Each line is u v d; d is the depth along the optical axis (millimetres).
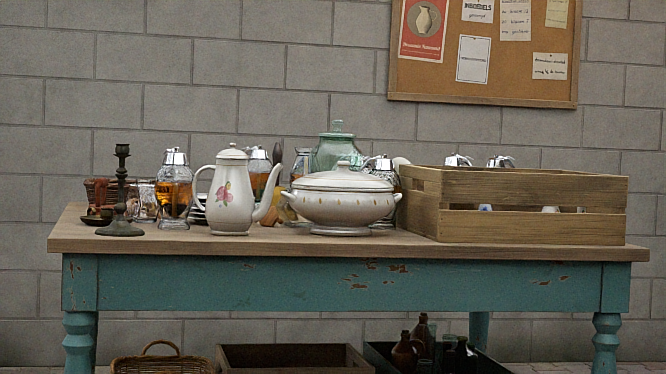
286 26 4295
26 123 4093
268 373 2753
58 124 4119
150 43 4179
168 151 2419
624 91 4648
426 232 2426
